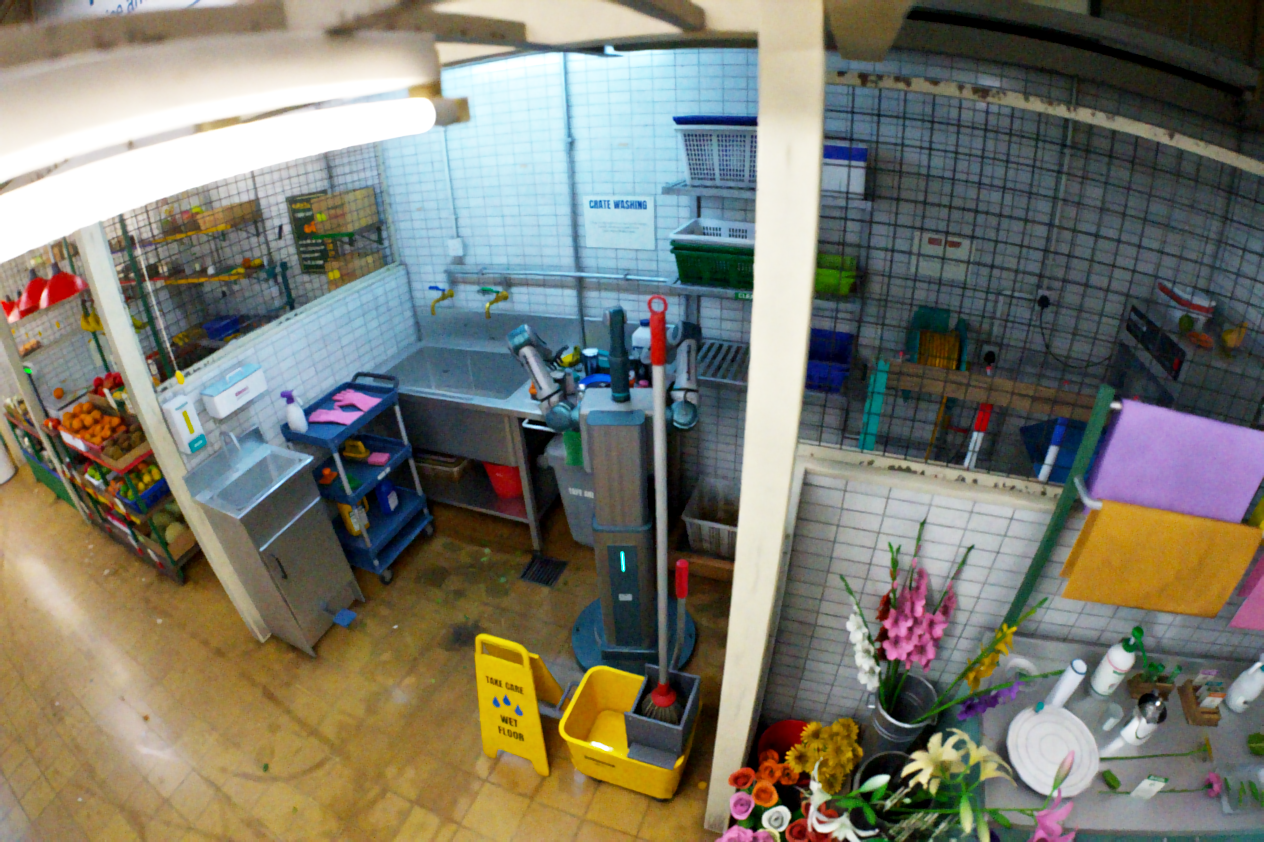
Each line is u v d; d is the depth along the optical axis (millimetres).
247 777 1821
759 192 710
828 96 1942
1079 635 1223
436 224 2839
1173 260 1691
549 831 1757
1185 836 811
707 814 1679
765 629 1125
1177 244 1653
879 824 1129
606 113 2268
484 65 2298
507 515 2888
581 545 3020
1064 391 1052
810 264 737
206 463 2026
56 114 191
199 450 1998
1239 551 791
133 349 1646
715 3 595
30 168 605
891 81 839
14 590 2537
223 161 300
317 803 1775
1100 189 1703
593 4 639
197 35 290
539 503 2959
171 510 2956
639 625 2175
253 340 2199
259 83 319
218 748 1910
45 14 863
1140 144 1540
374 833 1704
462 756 2002
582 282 2747
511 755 2014
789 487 936
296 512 2186
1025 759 999
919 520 1234
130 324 1633
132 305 3312
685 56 2035
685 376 1930
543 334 2954
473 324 3072
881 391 1208
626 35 652
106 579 2715
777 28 588
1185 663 1088
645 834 1745
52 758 1663
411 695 2233
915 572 1310
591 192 2488
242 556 2090
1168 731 985
